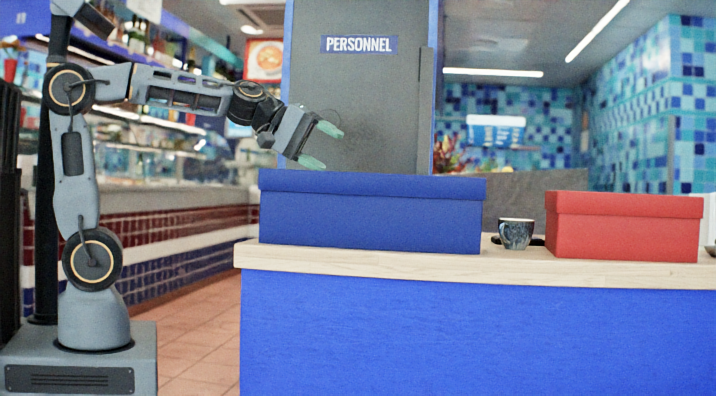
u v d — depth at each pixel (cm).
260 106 111.3
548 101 834.1
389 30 150.0
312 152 153.1
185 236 462.1
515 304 90.4
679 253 89.2
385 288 92.8
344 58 151.6
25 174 294.4
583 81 763.2
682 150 445.8
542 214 239.9
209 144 892.0
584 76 738.9
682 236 89.1
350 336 93.3
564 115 831.2
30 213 269.4
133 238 377.7
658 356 87.5
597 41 560.7
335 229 95.9
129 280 372.9
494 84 843.1
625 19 478.3
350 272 92.4
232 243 573.2
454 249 94.3
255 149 1229.9
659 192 467.5
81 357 94.2
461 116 848.6
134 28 425.7
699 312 86.8
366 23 150.7
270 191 96.8
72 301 97.1
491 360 90.7
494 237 115.8
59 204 97.5
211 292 493.3
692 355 86.8
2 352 90.6
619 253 91.1
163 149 516.9
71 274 97.3
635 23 486.5
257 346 95.1
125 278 367.6
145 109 504.4
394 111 150.4
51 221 113.8
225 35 616.5
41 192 112.8
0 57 498.4
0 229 94.6
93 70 100.4
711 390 86.2
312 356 94.0
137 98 105.5
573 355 89.2
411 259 91.3
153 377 97.8
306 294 94.2
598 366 88.7
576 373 89.1
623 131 578.1
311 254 93.2
